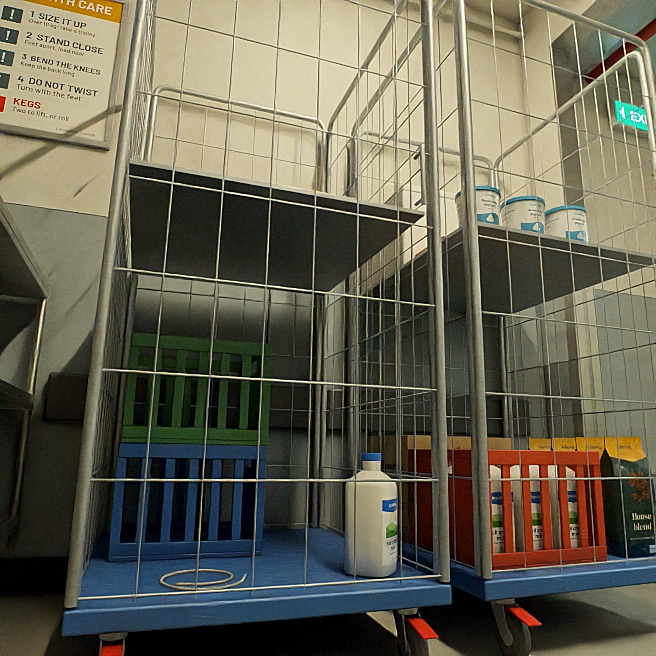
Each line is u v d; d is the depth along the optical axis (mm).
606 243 2620
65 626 839
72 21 1917
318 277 1768
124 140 1034
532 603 1543
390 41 2416
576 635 1270
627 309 2578
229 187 1164
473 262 1262
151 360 1661
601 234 2621
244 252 1553
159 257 1606
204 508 1702
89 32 1931
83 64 1899
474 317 1235
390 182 2256
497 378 2238
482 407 1186
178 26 2070
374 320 2098
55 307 1716
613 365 2474
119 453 1263
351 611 997
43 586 1539
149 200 1231
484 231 1371
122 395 1679
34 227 1743
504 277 1731
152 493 1702
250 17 2189
